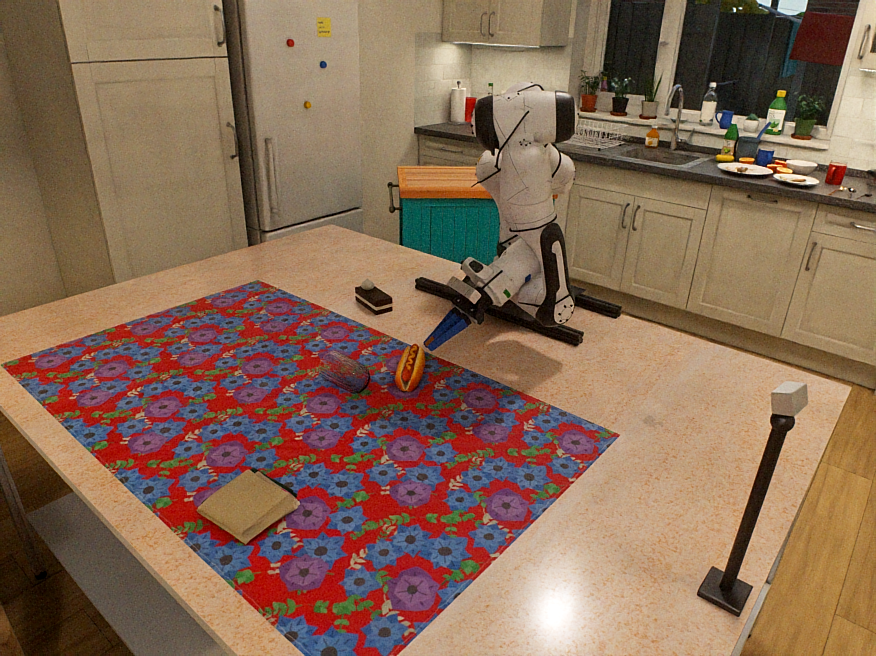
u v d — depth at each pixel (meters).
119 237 2.302
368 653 0.780
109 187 2.218
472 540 0.959
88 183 2.210
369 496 1.041
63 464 1.089
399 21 3.817
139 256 2.387
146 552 0.916
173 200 2.426
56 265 2.705
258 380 1.363
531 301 1.427
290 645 0.787
